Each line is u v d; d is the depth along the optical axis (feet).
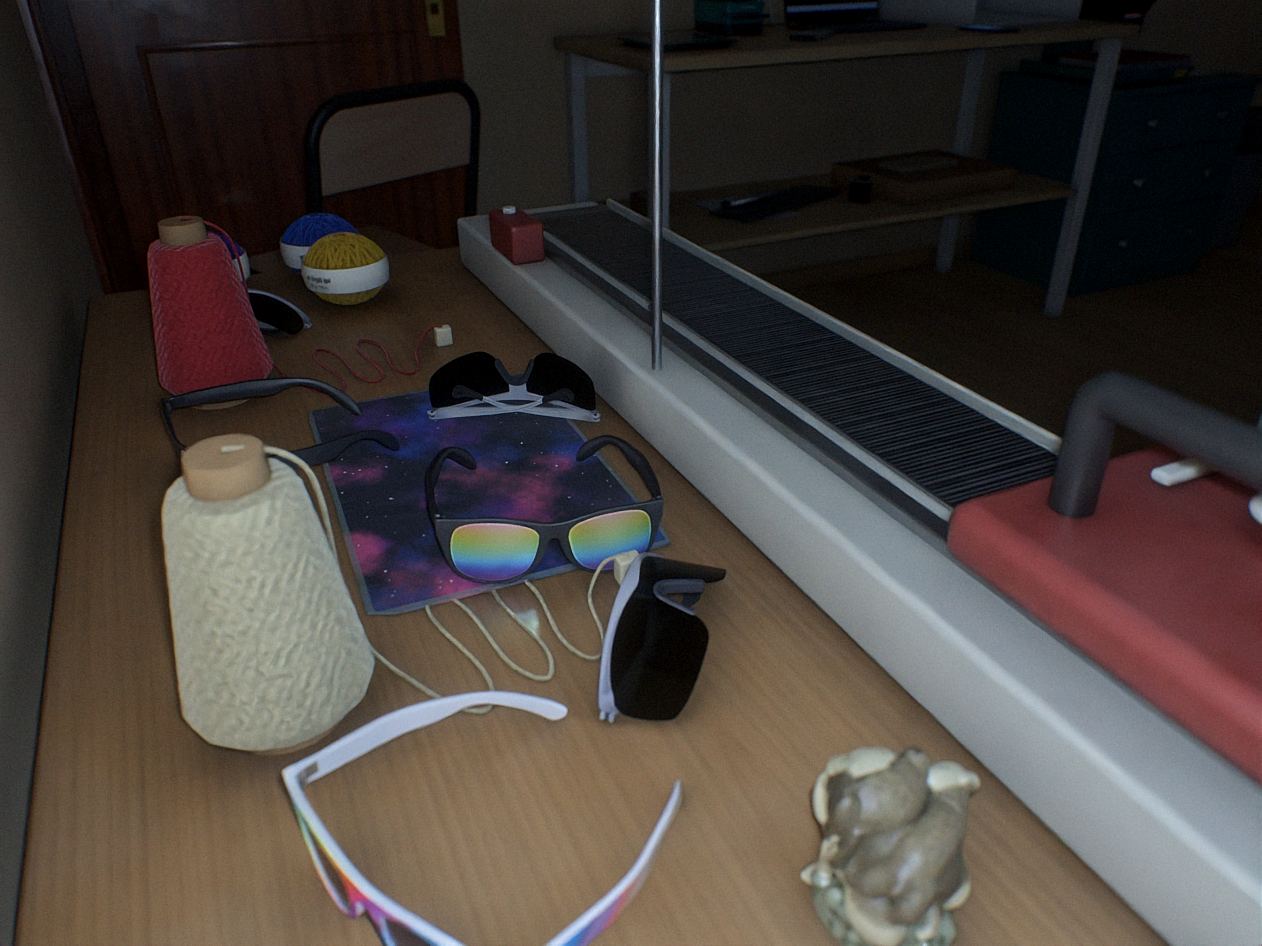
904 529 1.754
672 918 1.281
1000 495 1.589
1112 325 9.775
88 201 4.586
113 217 7.246
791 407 2.211
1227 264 11.456
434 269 3.801
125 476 2.367
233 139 7.202
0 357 2.276
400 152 5.971
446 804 1.456
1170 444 1.328
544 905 1.301
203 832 1.417
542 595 1.912
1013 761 1.423
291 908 1.304
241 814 1.445
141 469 2.398
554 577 1.965
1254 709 1.164
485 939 1.259
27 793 1.703
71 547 2.093
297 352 3.060
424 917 1.288
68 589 1.957
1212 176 10.454
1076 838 1.336
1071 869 1.337
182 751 1.560
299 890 1.328
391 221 7.961
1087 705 1.351
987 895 1.304
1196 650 1.244
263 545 1.364
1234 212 11.734
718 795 1.462
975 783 1.261
